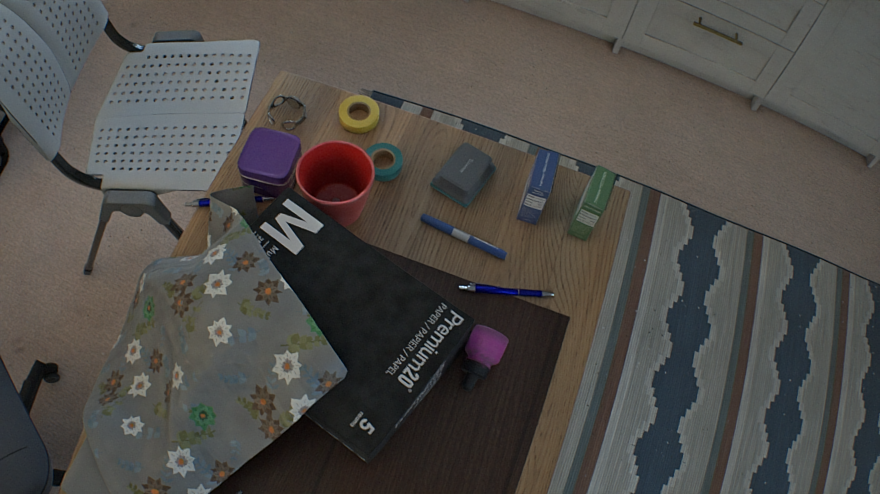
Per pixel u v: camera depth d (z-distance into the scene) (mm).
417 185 1076
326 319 836
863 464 1672
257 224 884
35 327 1643
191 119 1485
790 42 1896
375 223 1039
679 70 2266
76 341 1643
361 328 836
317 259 871
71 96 1985
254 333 797
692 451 1670
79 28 1366
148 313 881
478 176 1053
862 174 2169
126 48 1543
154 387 838
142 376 856
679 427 1697
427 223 1040
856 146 2194
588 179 1112
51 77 1276
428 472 881
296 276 857
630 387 1737
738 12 1893
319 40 2162
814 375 1794
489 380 946
